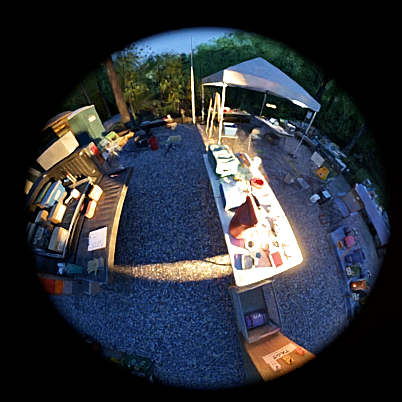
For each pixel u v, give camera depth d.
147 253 1.552
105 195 1.112
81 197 0.971
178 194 2.157
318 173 2.089
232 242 0.961
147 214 1.893
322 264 1.391
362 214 1.954
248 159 1.633
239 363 0.657
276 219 1.086
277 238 0.975
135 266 1.419
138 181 2.361
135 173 2.521
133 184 2.308
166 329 0.968
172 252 1.587
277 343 0.479
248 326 0.755
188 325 1.030
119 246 1.558
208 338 0.928
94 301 0.967
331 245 1.515
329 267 1.325
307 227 1.815
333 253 1.430
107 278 0.649
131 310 1.048
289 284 1.293
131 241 1.631
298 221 1.891
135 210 1.947
